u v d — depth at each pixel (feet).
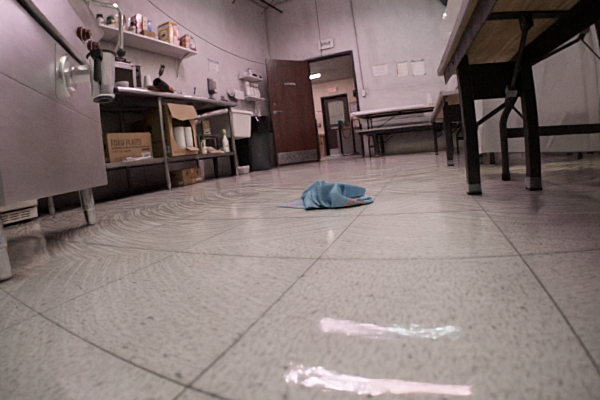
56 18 2.018
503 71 2.560
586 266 0.944
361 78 18.374
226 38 15.824
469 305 0.911
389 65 17.652
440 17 15.953
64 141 2.432
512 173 3.895
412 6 16.442
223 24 15.552
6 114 1.437
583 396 0.419
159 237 2.493
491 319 0.803
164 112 8.789
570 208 1.756
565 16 1.517
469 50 2.500
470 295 0.974
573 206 1.789
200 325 1.007
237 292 1.273
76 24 2.737
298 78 19.111
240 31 17.150
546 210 1.824
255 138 14.807
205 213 3.547
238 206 3.817
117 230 3.013
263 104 19.492
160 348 0.862
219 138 13.184
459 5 3.036
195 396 0.647
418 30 16.603
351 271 1.373
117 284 1.440
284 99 18.712
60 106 2.359
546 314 0.744
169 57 11.923
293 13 19.322
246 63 17.722
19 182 1.576
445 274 1.182
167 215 3.718
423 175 4.909
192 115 9.576
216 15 14.948
